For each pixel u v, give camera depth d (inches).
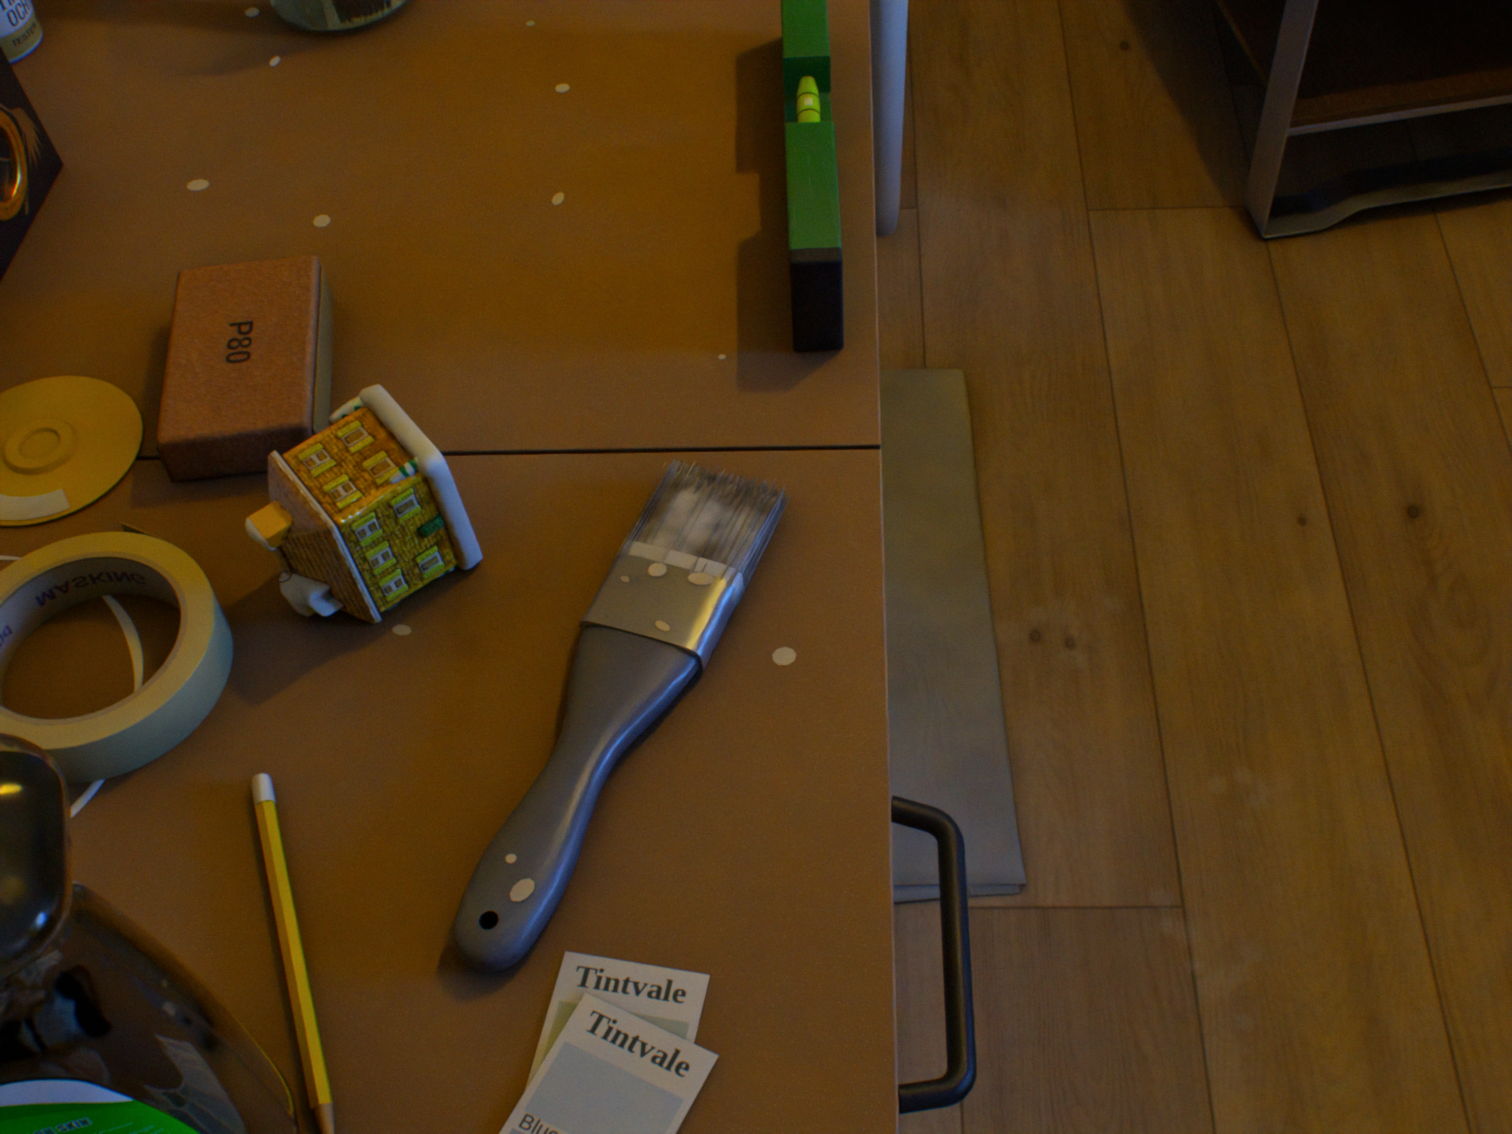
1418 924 55.35
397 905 23.84
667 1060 22.24
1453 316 71.73
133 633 26.88
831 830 24.26
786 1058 22.27
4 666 26.48
